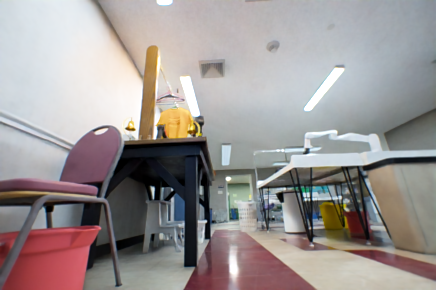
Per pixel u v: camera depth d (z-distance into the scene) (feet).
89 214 4.796
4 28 3.669
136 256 5.777
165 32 7.685
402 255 4.850
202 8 6.834
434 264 4.128
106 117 6.671
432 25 7.951
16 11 3.904
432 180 5.475
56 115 4.623
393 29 7.981
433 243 5.067
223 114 14.289
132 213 8.286
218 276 3.614
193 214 4.699
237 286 3.079
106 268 4.539
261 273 3.688
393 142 17.854
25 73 3.963
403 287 2.928
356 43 8.527
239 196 45.707
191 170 5.031
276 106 13.437
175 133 9.204
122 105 7.831
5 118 3.545
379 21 7.606
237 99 12.465
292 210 10.542
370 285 2.984
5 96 3.589
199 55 8.880
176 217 15.035
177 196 15.519
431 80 11.307
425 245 5.057
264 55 9.002
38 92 4.205
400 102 13.464
